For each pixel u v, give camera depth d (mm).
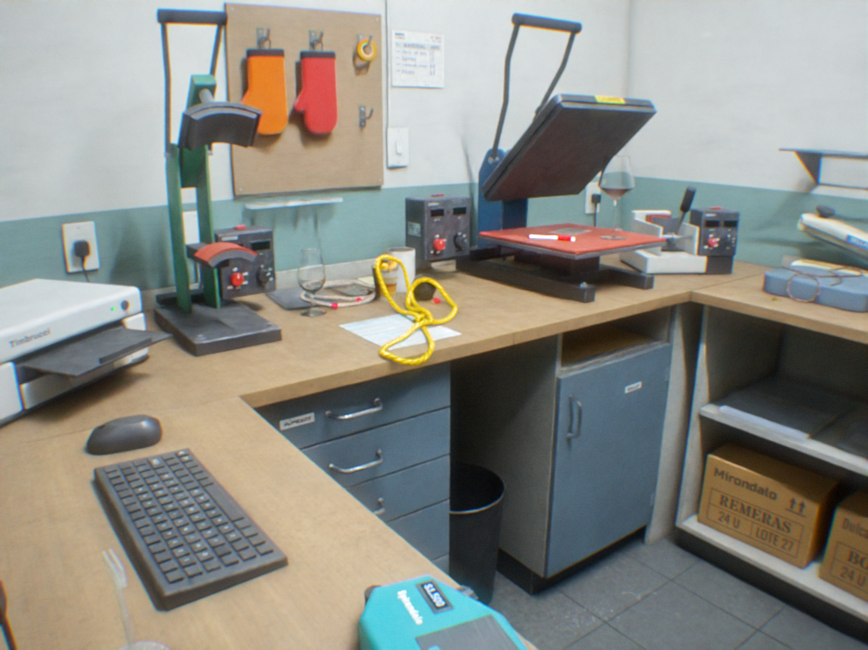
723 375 1990
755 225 2199
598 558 2058
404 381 1375
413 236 1878
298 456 912
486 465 1968
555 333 1551
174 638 565
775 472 1859
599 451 1826
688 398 2044
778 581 1824
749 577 1906
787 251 2120
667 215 2153
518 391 1796
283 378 1201
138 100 1549
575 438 1749
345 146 1885
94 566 661
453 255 1906
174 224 1503
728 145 2228
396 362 1303
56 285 1275
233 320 1461
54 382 1067
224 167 1714
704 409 1937
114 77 1503
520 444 1825
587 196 2515
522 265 2184
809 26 1911
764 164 2132
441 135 2084
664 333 1918
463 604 560
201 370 1241
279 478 852
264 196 1796
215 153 1691
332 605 617
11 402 993
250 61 1633
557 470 1736
